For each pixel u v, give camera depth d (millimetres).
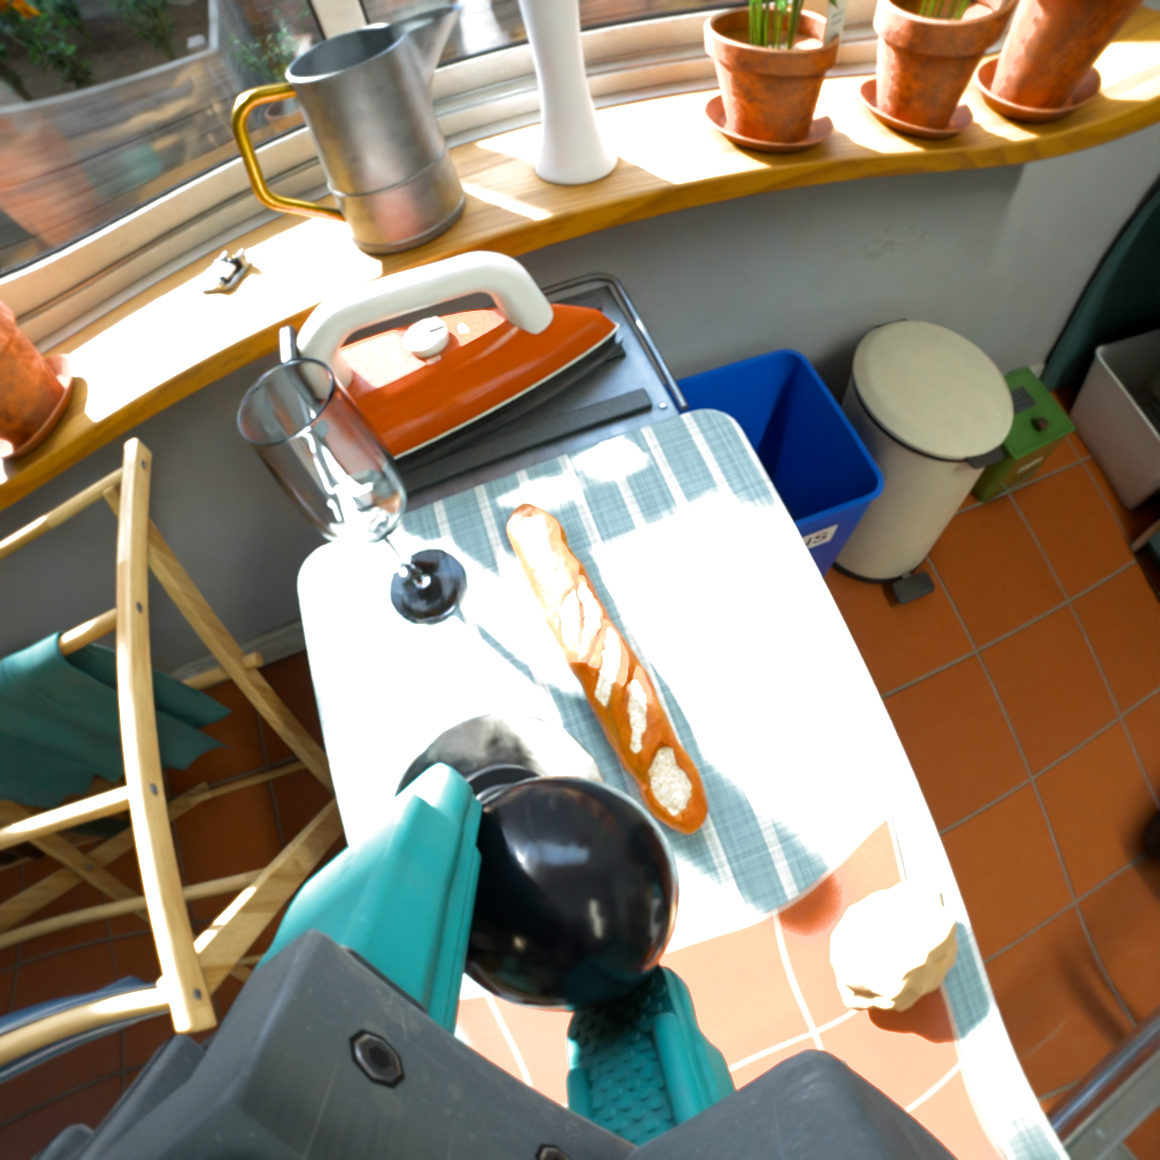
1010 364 1397
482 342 489
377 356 494
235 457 908
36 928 576
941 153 556
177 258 616
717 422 513
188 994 334
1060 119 569
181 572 608
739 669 437
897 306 1096
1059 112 546
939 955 304
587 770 193
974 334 1241
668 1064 97
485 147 606
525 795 125
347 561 501
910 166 569
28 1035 332
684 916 380
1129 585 1286
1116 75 589
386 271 535
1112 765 1139
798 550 464
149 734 422
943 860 372
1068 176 861
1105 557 1322
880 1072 320
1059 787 1147
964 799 1176
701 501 487
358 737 446
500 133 618
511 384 515
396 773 434
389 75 394
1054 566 1333
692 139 576
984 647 1290
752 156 556
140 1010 333
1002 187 857
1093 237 1022
